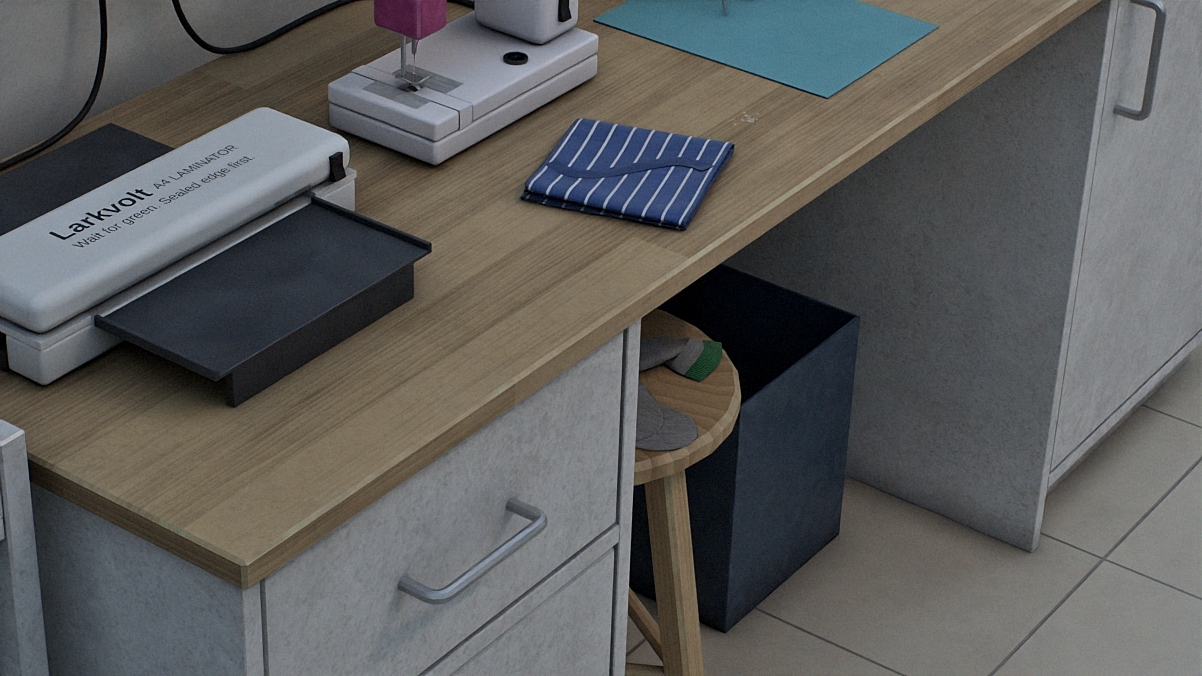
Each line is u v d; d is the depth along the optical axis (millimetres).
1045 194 2757
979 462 2962
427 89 2175
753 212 2102
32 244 1868
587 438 2021
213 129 2197
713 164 2148
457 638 1958
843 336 2820
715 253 2060
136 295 1886
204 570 1719
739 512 2750
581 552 2077
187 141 2177
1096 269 2840
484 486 1917
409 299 1962
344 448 1787
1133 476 3115
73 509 1783
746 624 2839
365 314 1920
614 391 2032
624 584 2154
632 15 2424
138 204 1925
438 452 1818
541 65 2224
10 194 2011
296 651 1782
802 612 2861
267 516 1715
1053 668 2790
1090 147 2700
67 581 1824
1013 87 2726
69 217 1904
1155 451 3164
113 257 1858
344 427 1810
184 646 1770
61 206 1921
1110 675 2783
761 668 2774
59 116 2222
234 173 1972
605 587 2130
